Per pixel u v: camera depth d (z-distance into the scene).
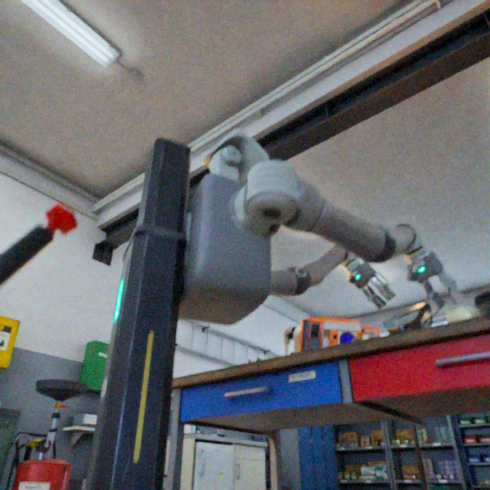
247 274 0.849
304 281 1.306
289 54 3.224
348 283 6.827
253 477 4.612
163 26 3.036
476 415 6.291
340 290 7.071
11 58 3.276
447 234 5.484
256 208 0.815
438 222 5.239
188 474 3.989
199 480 3.959
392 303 7.546
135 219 4.481
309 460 5.624
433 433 6.578
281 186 0.790
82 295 4.290
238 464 4.449
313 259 6.120
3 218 3.892
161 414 0.703
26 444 2.888
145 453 0.664
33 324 3.800
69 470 3.026
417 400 1.262
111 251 4.748
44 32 3.085
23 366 3.618
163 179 0.949
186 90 3.527
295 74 3.380
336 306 7.695
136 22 3.012
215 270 0.823
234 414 1.489
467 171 4.392
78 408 3.883
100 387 3.960
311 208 0.830
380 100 2.886
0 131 3.955
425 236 5.533
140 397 0.699
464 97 3.561
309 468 5.567
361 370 1.254
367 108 2.948
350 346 1.268
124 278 0.837
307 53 3.215
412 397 1.221
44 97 3.603
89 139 4.037
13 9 2.937
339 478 6.826
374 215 5.118
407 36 2.778
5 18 2.995
